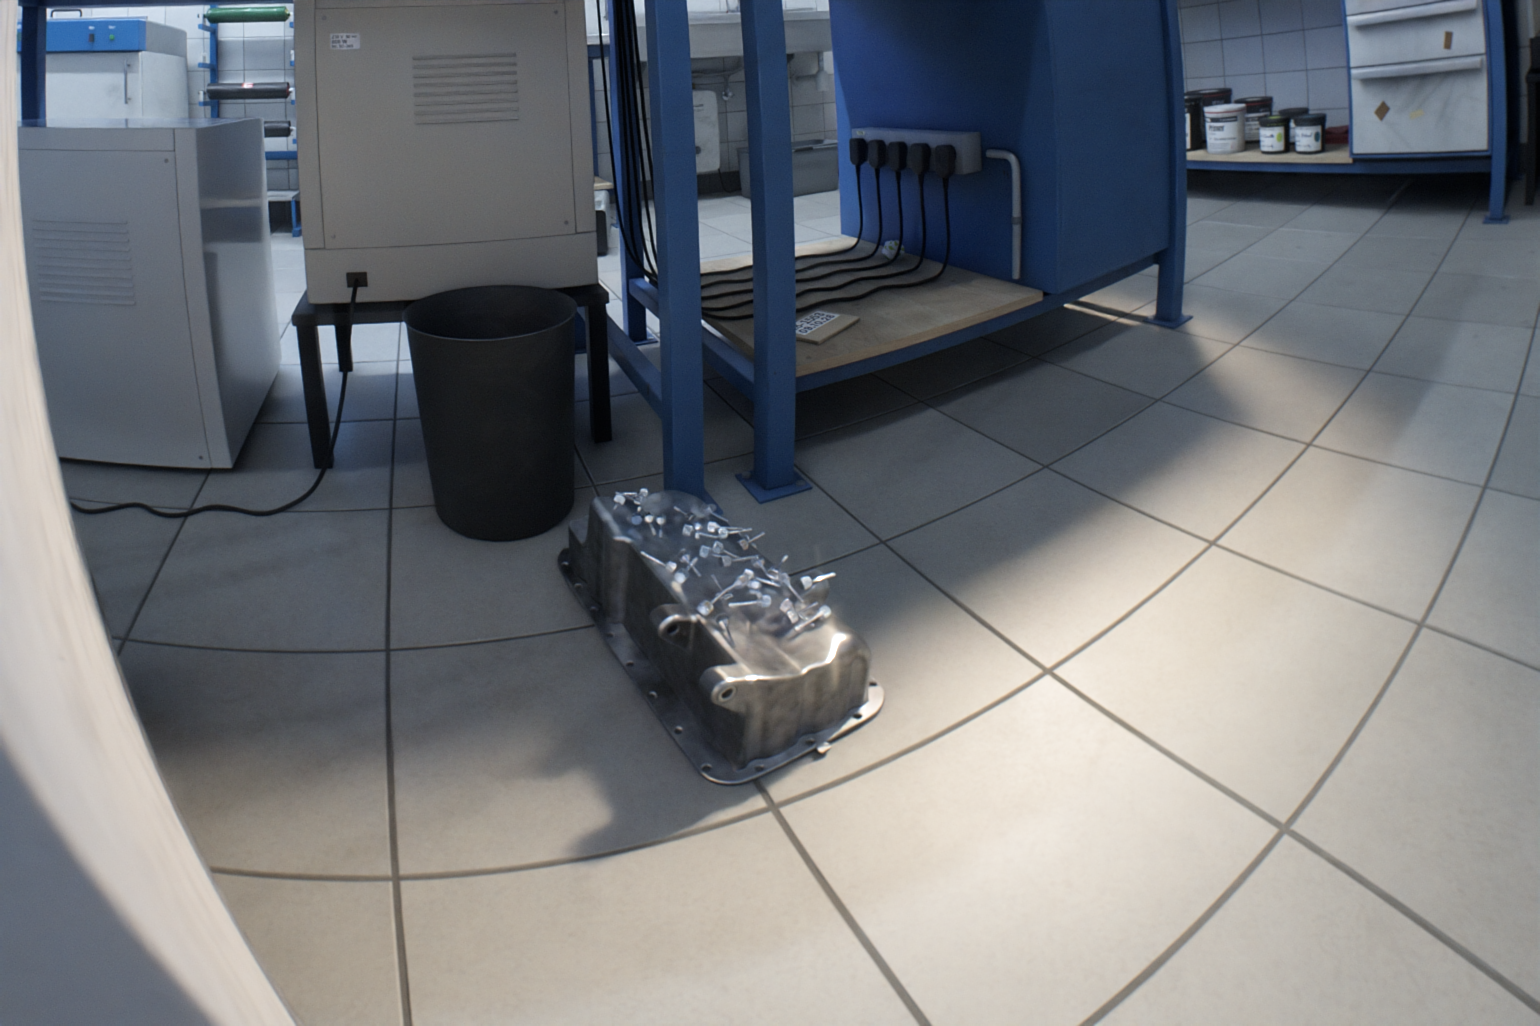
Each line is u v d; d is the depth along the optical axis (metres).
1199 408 0.724
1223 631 0.313
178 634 0.503
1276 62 1.914
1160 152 1.090
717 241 2.421
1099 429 0.778
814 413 1.050
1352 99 1.237
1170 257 1.071
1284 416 0.597
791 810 0.305
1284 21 1.880
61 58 2.303
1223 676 0.261
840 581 0.608
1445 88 0.924
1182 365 0.872
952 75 1.291
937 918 0.160
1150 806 0.175
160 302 0.887
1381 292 0.765
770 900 0.216
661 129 0.859
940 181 1.316
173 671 0.444
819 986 0.130
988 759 0.300
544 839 0.299
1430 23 0.982
